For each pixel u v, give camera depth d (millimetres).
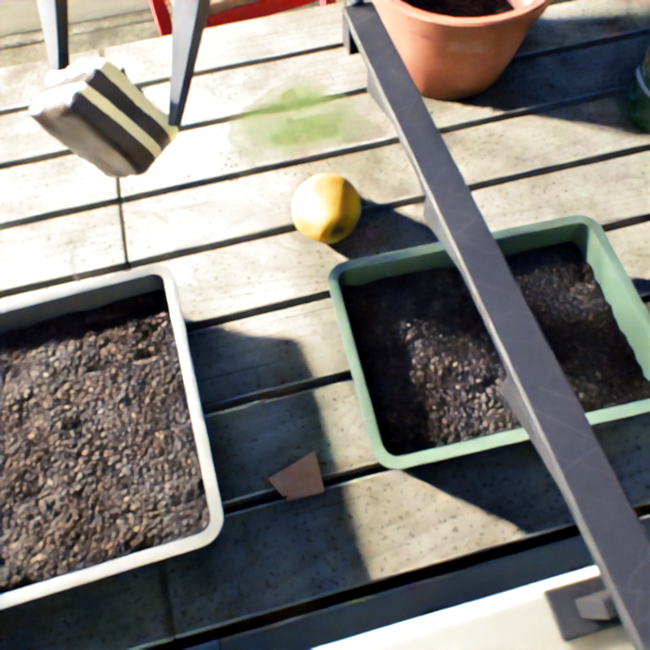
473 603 214
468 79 598
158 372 456
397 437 426
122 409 445
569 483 181
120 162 400
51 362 463
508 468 448
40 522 407
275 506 440
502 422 429
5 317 465
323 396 480
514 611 191
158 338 471
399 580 1144
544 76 645
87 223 570
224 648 533
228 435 467
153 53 683
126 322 477
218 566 422
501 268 223
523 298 216
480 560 1156
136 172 406
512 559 561
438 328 470
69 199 585
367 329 472
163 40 693
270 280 533
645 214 556
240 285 532
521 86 639
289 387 489
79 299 472
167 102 644
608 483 181
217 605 410
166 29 1160
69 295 465
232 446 463
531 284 487
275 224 563
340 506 439
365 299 480
